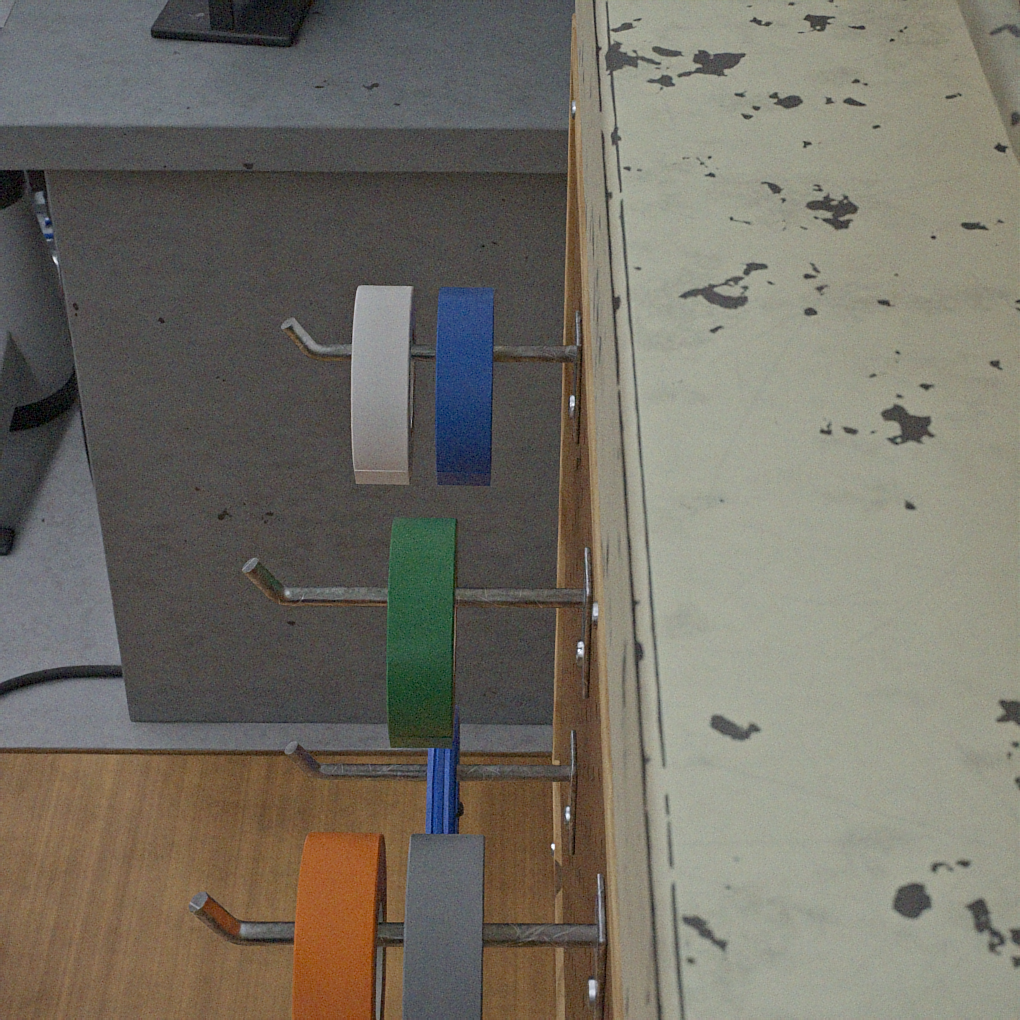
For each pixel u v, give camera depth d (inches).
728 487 12.40
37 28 39.94
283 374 41.38
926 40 17.02
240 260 39.71
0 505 53.68
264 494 43.31
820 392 13.16
